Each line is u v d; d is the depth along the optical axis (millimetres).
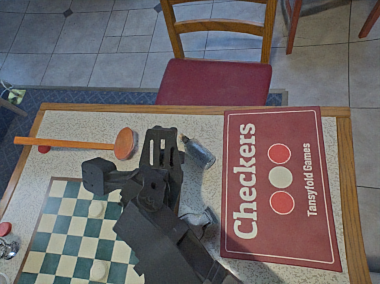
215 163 549
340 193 474
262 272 456
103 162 355
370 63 1332
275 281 447
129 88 1651
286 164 477
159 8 1852
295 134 493
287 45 1406
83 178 366
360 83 1306
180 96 954
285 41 1501
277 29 1544
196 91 944
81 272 527
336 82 1337
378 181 1132
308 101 1335
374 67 1320
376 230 1073
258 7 1639
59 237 567
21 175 660
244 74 922
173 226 259
